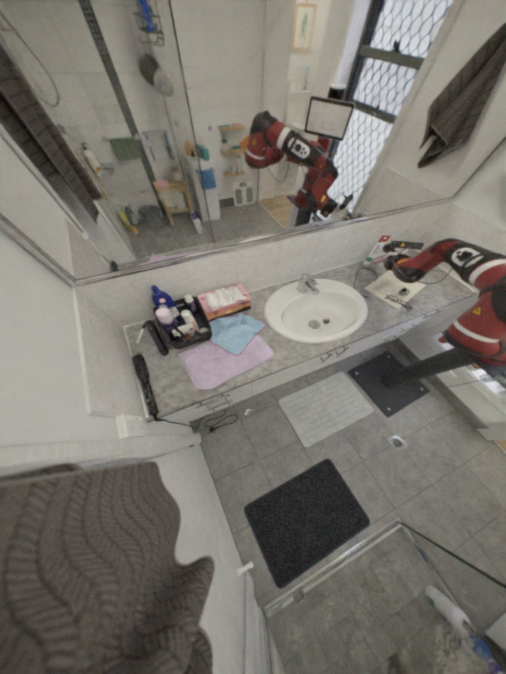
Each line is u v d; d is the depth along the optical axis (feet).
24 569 0.677
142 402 2.552
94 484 1.051
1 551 0.639
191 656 1.121
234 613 2.447
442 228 3.850
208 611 1.956
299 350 3.030
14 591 0.625
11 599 0.608
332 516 3.950
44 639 0.563
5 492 0.672
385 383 5.246
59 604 0.652
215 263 2.728
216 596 2.224
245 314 3.313
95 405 1.681
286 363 2.914
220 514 3.626
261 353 2.925
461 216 3.548
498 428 4.458
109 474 1.177
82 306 2.203
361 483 4.250
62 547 0.814
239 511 3.941
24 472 0.932
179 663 0.828
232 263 2.848
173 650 0.849
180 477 2.714
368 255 3.903
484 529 3.952
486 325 1.621
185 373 2.778
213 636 1.856
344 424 4.802
